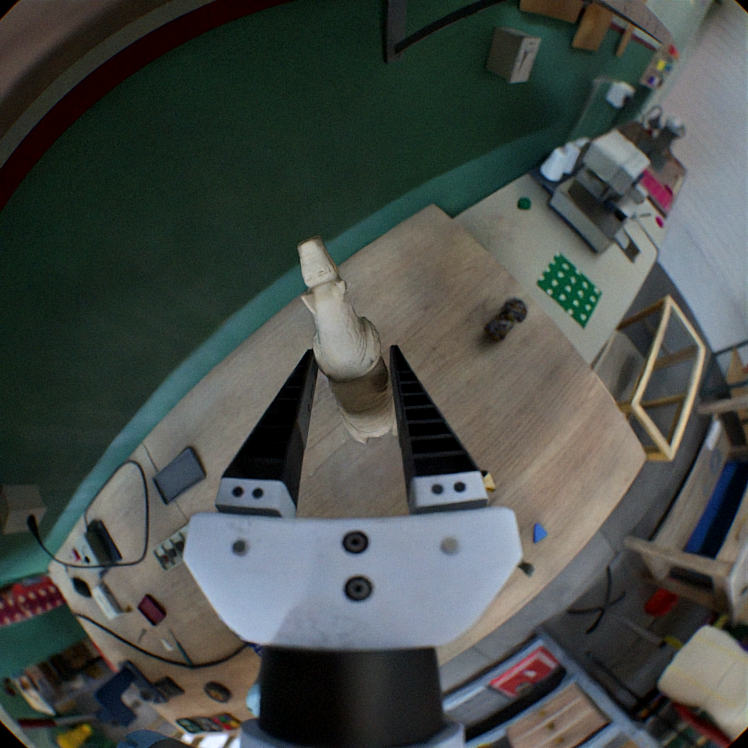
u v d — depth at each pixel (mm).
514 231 655
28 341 155
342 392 174
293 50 147
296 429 135
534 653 933
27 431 199
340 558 77
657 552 848
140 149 141
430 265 524
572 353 489
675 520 985
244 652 376
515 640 1058
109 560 389
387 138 325
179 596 399
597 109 569
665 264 1505
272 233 349
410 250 531
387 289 515
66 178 104
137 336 297
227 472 109
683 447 1238
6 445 167
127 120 111
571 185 597
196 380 481
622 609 1033
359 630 59
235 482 105
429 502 99
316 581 71
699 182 1159
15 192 68
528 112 431
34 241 111
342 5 119
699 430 1249
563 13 153
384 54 195
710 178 1017
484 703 864
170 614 387
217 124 174
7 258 93
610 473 441
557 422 465
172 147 162
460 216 663
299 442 138
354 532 84
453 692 984
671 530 972
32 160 66
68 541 404
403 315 505
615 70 369
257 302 448
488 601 65
